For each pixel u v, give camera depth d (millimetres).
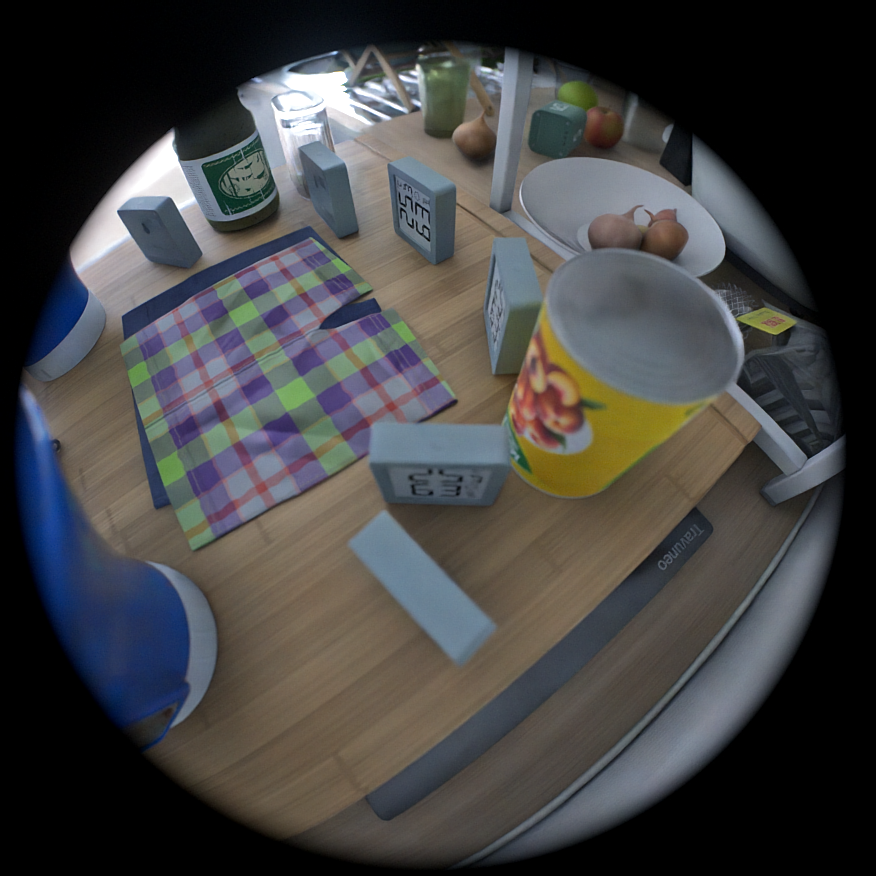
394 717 159
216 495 202
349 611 179
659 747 168
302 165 280
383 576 129
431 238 262
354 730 157
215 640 169
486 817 177
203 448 213
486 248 290
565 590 181
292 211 320
